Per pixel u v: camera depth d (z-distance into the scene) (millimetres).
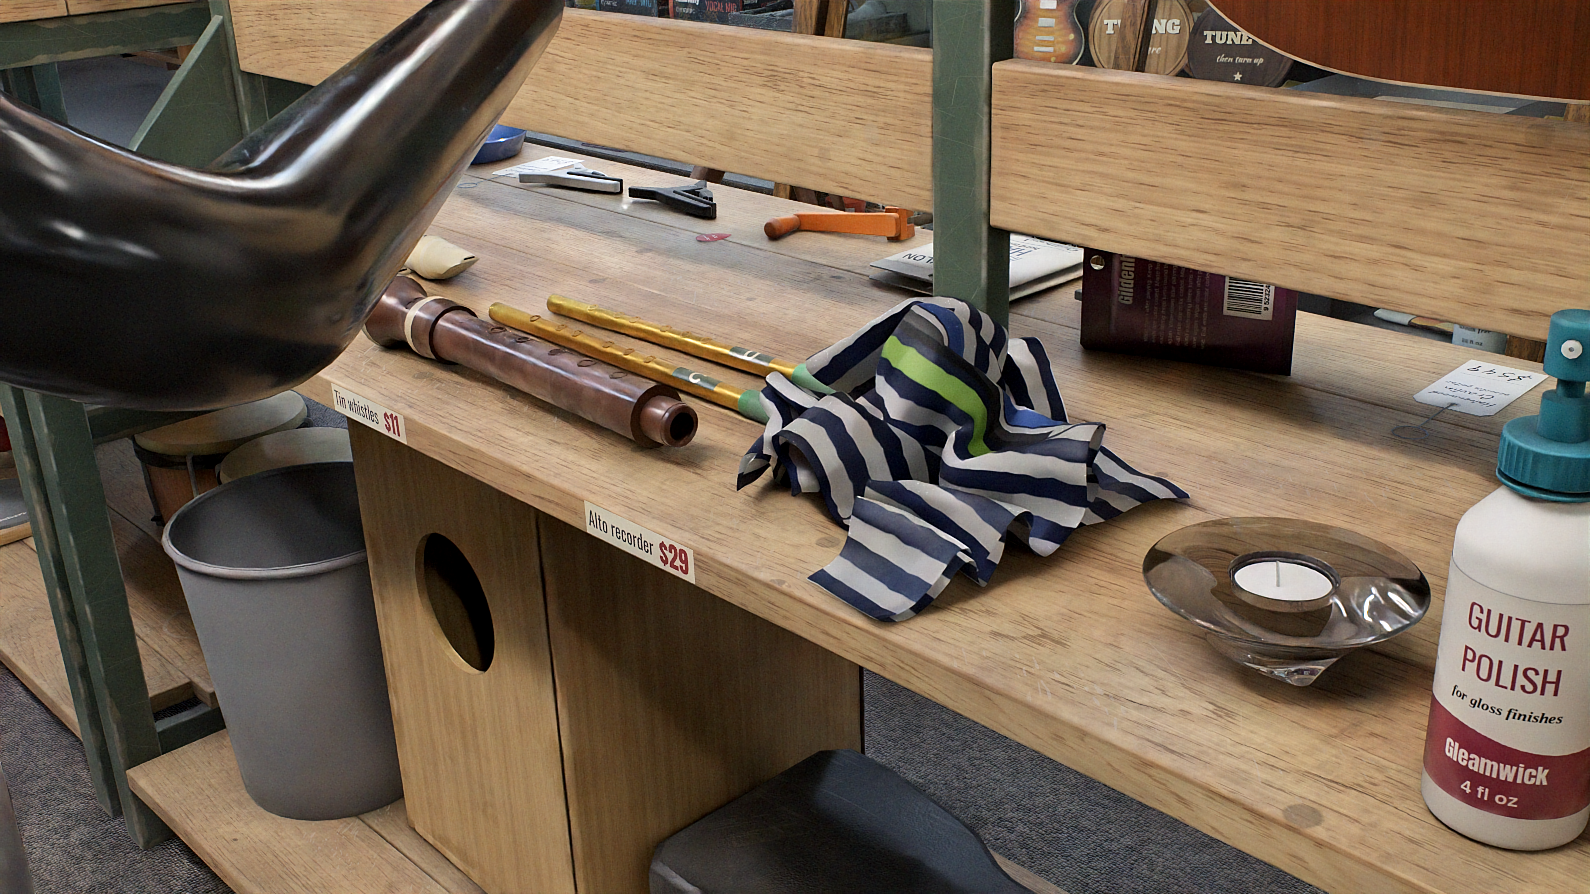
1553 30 737
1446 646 508
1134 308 948
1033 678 620
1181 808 564
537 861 1265
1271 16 839
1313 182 718
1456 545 500
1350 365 935
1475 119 658
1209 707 597
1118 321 958
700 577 743
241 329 178
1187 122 757
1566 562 471
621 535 781
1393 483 778
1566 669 481
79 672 1608
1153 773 569
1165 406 884
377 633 1431
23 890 472
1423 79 792
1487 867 504
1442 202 677
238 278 176
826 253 1199
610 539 790
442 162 259
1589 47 729
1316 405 877
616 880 1239
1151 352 955
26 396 1453
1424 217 685
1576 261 644
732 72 982
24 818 1682
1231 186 749
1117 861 1554
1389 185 692
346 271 196
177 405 182
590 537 1129
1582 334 460
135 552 2049
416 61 283
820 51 921
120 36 1480
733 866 1146
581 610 1141
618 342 1019
